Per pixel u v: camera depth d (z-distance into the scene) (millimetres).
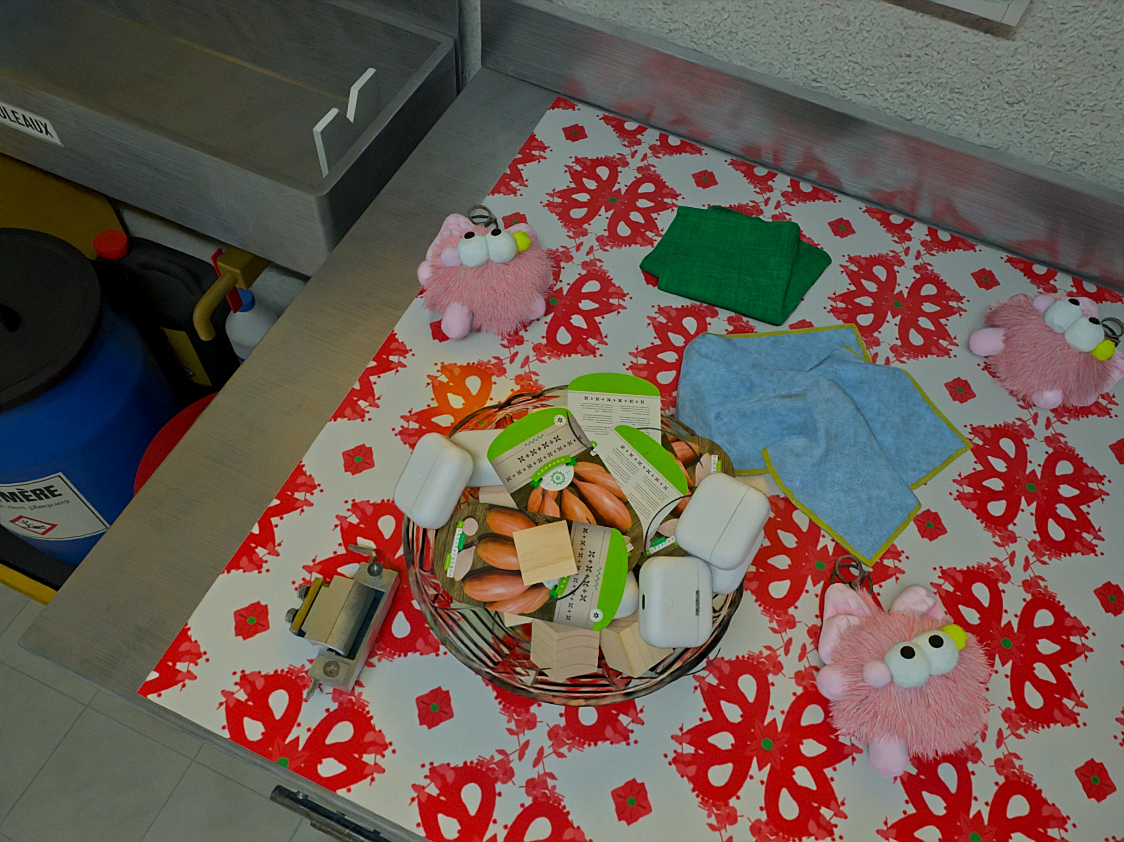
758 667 555
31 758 1316
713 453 532
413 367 656
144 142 753
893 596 588
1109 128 684
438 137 792
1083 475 651
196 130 906
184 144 734
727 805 510
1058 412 680
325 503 592
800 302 719
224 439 613
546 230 740
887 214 782
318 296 686
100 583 552
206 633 540
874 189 777
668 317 700
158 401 1179
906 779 526
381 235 724
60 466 1062
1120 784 534
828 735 536
